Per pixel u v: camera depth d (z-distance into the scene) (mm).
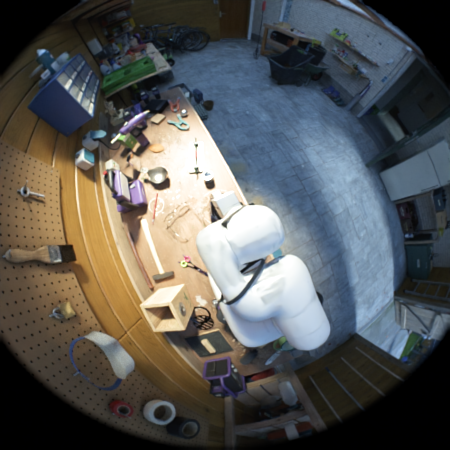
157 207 683
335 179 1645
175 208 681
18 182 153
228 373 392
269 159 1691
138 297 523
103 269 424
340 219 1551
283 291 161
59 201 312
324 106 1904
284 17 1136
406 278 1294
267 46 2384
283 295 159
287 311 157
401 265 1364
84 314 225
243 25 1983
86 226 432
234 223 190
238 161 1687
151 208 682
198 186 698
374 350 615
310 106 1887
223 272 172
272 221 182
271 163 1681
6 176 109
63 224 322
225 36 2390
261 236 177
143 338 377
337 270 1438
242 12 1433
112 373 141
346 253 1472
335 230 1528
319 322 149
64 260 246
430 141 599
